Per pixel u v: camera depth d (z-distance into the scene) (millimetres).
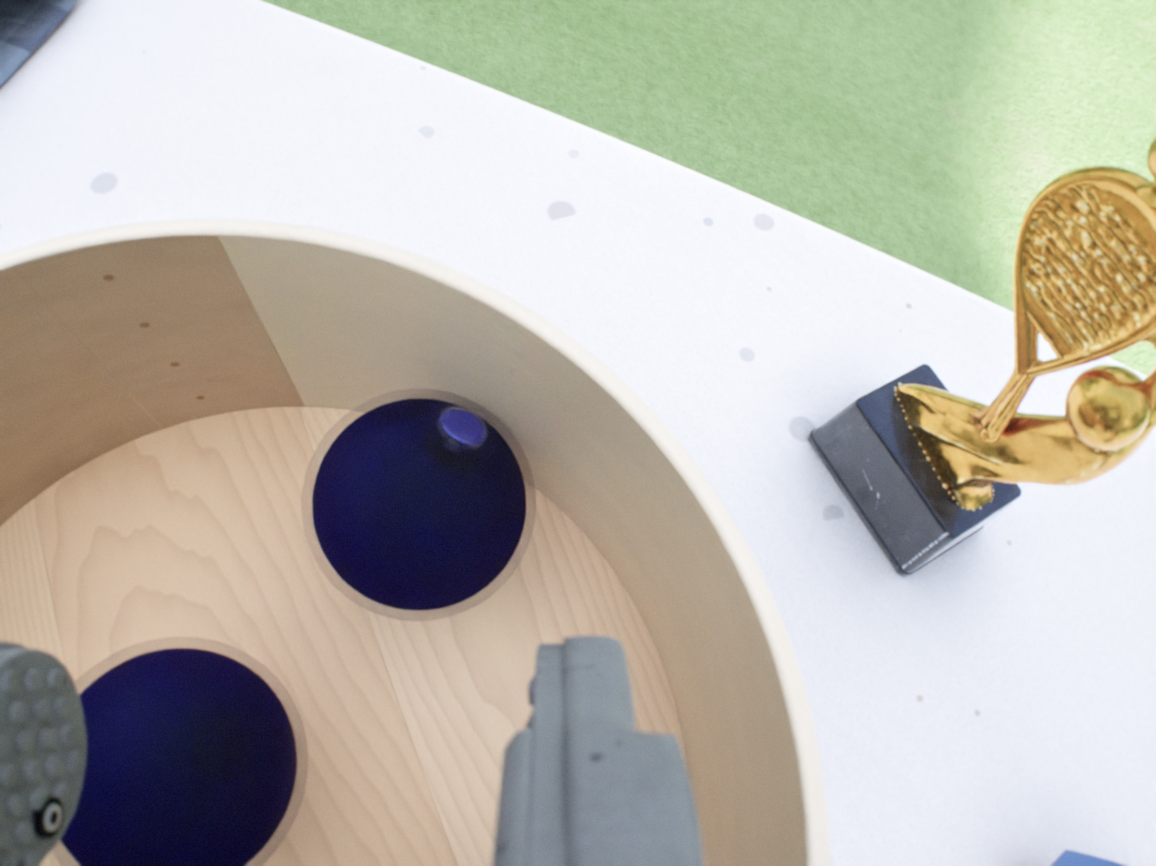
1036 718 247
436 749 219
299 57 334
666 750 71
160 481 243
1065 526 276
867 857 227
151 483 242
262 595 232
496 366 196
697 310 298
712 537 159
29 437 217
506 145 323
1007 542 272
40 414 212
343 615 232
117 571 230
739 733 173
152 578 231
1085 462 192
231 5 344
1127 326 166
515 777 69
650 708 229
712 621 178
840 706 244
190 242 175
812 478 275
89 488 240
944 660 253
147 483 242
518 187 314
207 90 322
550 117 331
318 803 211
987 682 251
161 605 228
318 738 217
